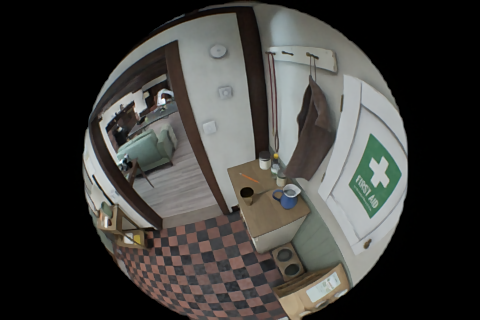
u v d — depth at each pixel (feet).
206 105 2.954
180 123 13.903
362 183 0.905
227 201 5.486
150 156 7.696
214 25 1.553
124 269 2.481
